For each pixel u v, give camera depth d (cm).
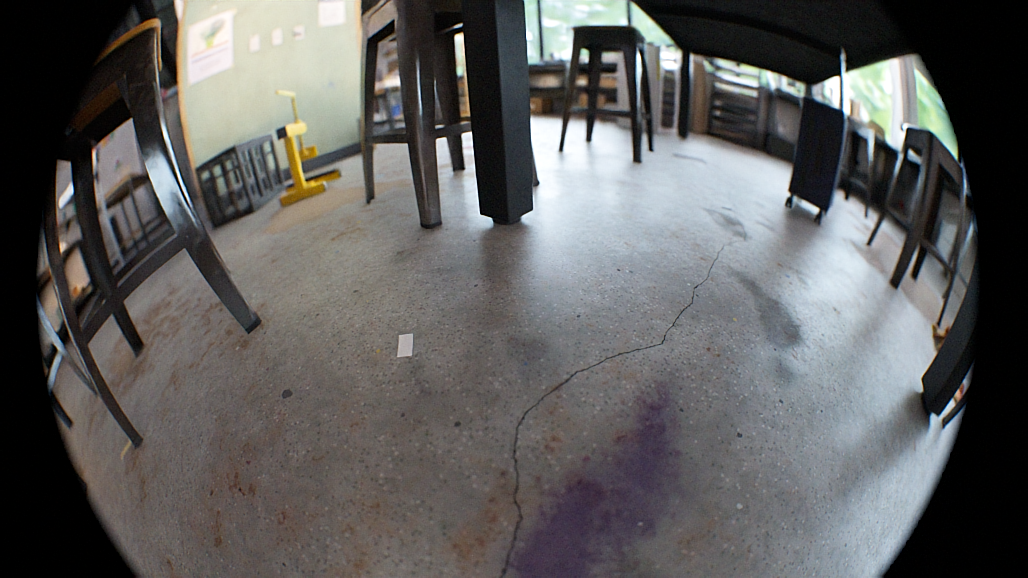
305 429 26.0
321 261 58.1
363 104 67.9
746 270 46.3
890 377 17.0
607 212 68.9
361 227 71.4
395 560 16.1
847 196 111.2
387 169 131.0
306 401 29.2
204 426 22.9
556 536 18.1
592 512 19.5
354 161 175.2
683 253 52.1
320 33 131.9
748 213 70.9
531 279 47.5
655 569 14.0
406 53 47.2
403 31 44.9
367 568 15.0
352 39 153.8
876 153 120.3
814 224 67.9
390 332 39.1
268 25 96.8
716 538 14.6
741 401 25.5
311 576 12.8
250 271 58.4
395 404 29.6
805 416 20.9
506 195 58.1
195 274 62.8
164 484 12.4
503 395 30.4
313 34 128.3
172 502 11.2
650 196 79.0
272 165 155.5
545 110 410.8
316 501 19.4
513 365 33.7
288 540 15.1
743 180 105.8
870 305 31.8
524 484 22.3
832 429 17.7
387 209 80.6
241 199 131.0
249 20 82.1
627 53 93.2
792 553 9.2
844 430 16.5
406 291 46.8
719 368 29.9
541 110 403.7
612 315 39.5
